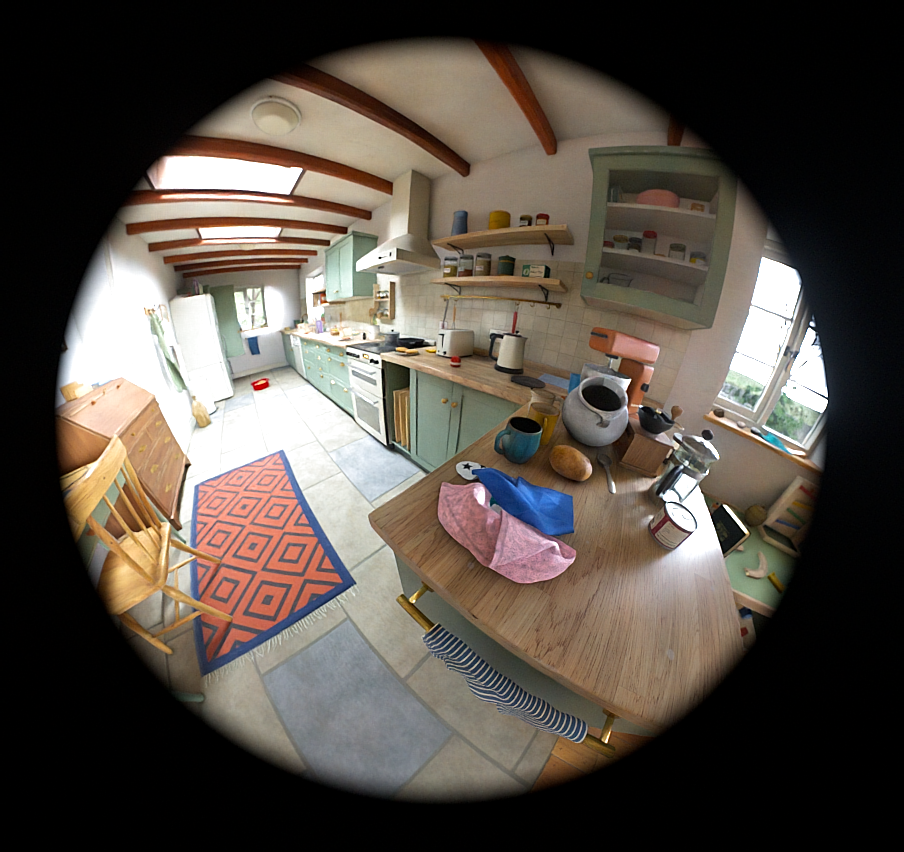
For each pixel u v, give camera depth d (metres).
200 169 0.510
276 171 0.909
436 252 1.481
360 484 1.518
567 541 0.284
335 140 0.653
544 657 0.145
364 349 1.591
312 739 0.251
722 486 0.646
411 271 1.650
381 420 1.742
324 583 0.845
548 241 0.865
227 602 0.599
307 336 2.519
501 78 0.269
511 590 0.223
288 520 1.133
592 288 0.704
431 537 0.294
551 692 0.191
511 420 0.468
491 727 0.355
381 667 0.554
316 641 0.596
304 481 1.465
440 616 0.371
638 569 0.219
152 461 0.764
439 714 0.406
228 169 0.651
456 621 0.312
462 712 0.413
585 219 0.761
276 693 0.356
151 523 0.407
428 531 0.303
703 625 0.113
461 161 0.915
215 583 0.650
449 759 0.256
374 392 1.670
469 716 0.398
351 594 0.827
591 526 0.305
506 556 0.231
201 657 0.338
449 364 1.229
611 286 0.648
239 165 0.687
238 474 1.384
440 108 0.492
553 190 0.779
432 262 1.421
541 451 0.506
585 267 0.685
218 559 0.752
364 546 1.082
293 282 3.864
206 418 1.917
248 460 1.561
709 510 0.608
